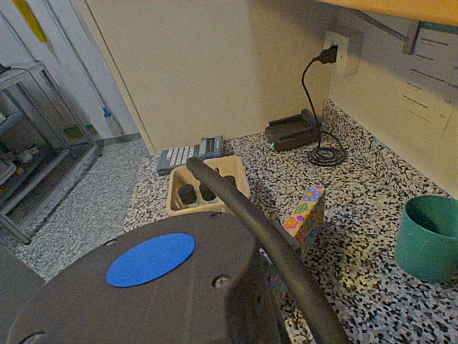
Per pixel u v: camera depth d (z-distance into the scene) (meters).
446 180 0.437
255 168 0.670
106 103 2.688
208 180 0.088
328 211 0.519
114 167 2.563
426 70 0.430
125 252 0.079
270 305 0.069
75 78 2.531
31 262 1.800
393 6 0.109
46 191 2.430
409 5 0.102
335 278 0.416
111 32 0.624
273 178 0.626
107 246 0.087
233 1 0.612
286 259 0.062
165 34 0.635
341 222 0.494
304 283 0.059
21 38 2.331
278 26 0.651
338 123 0.704
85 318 0.055
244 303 0.055
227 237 0.072
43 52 2.396
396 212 0.493
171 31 0.632
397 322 0.364
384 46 0.513
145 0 0.596
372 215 0.496
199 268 0.061
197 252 0.068
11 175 2.465
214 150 0.691
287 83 0.735
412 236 0.362
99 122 2.800
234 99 0.745
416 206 0.392
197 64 0.679
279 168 0.652
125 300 0.057
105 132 2.873
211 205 0.475
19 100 2.615
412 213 0.399
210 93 0.727
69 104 2.456
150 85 0.699
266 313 0.064
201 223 0.086
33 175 2.694
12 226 1.842
